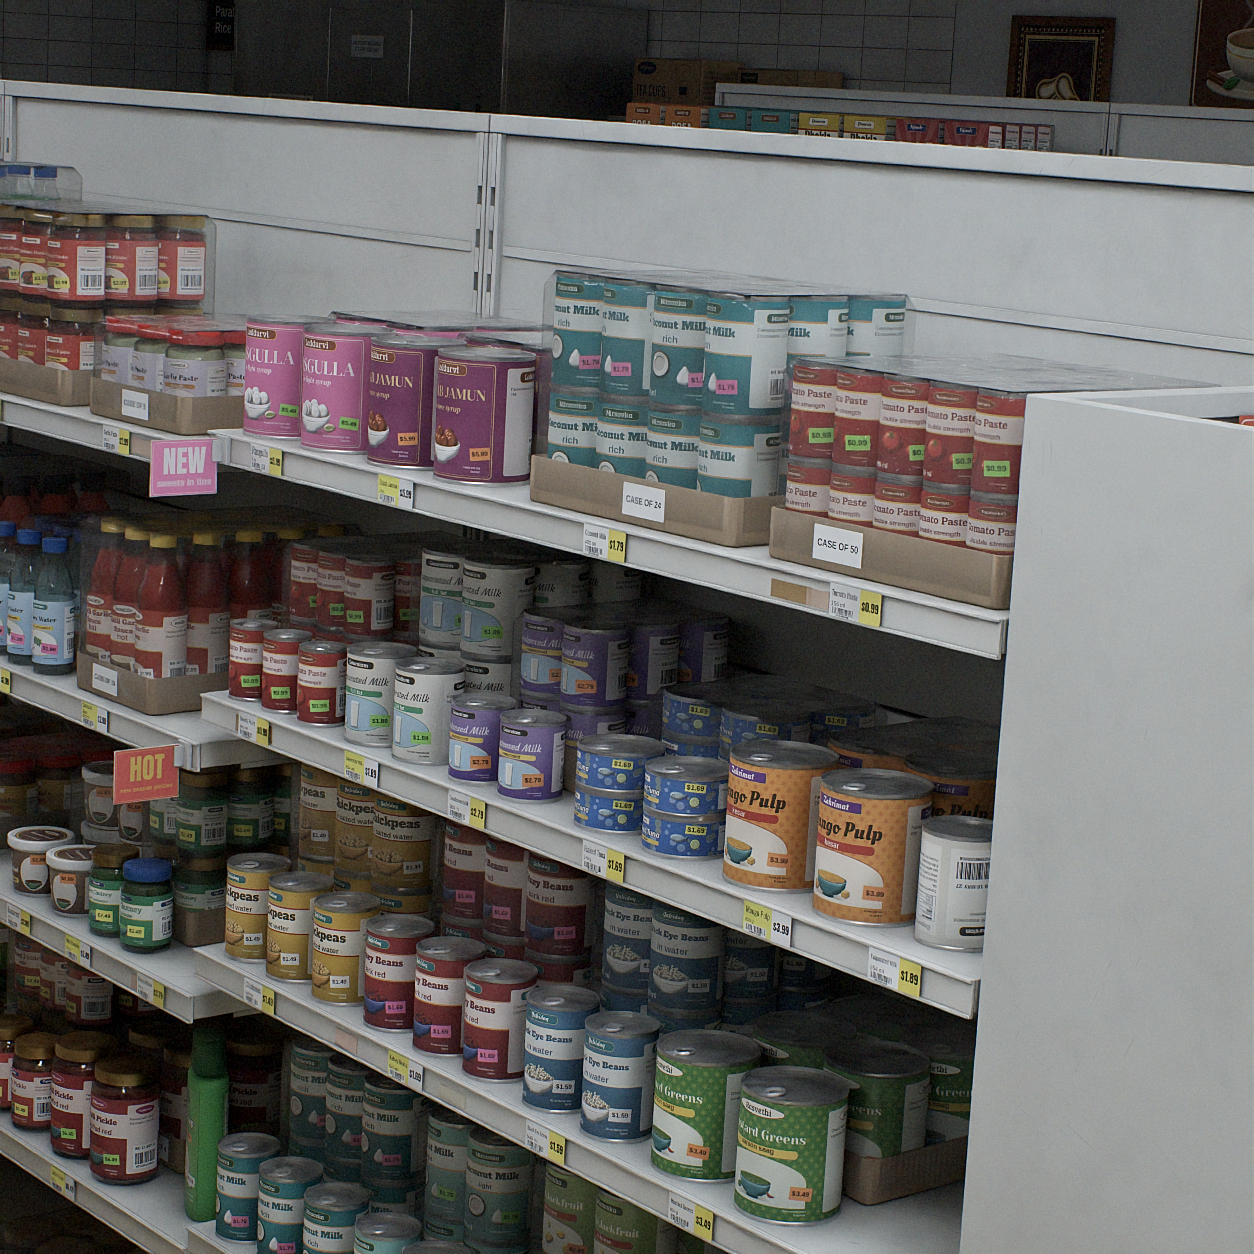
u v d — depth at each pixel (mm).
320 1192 3242
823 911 2515
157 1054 3700
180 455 3167
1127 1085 2243
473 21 9745
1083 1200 2288
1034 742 2292
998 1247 2365
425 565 3095
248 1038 3709
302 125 3721
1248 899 2137
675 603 3070
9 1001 4008
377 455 2995
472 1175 3109
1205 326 2605
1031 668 2289
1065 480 2246
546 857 2970
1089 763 2249
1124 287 2675
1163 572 2177
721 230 3105
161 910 3495
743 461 2591
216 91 12206
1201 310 2607
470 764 2918
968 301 2830
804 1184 2602
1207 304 2601
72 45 11843
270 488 3845
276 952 3224
